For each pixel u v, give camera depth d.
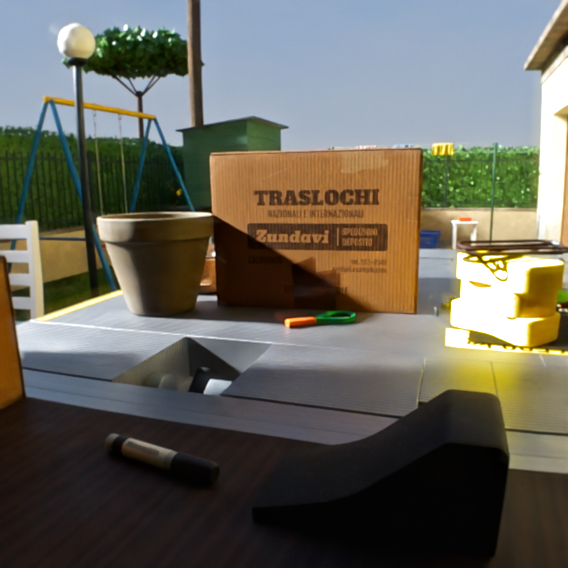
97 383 0.719
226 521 0.422
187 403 0.650
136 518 0.424
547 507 0.422
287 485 0.441
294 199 1.071
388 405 0.637
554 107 7.269
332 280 1.087
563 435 0.552
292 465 0.476
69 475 0.488
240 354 0.917
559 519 0.405
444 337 0.907
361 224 1.048
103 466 0.506
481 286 0.931
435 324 0.988
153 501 0.449
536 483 0.460
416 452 0.376
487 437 0.360
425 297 1.214
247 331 0.960
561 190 7.654
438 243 8.897
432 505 0.370
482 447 0.351
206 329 0.977
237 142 8.226
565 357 0.791
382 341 0.889
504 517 0.414
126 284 1.054
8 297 0.638
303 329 0.967
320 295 1.100
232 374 0.931
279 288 1.121
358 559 0.374
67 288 5.536
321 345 0.871
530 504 0.429
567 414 0.597
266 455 0.525
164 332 0.962
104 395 0.677
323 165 1.042
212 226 1.094
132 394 0.680
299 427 0.582
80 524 0.413
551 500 0.432
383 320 1.021
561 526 0.395
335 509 0.397
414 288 1.050
